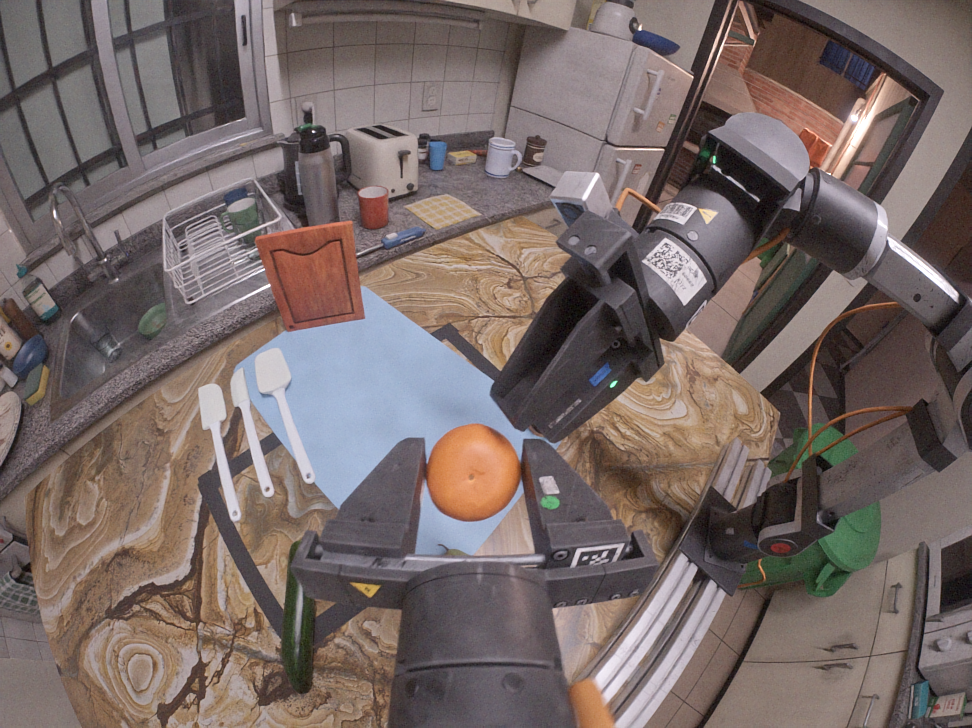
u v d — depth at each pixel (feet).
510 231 2.901
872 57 1.382
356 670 0.939
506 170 3.721
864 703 0.889
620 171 3.981
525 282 2.471
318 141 1.940
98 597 0.697
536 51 3.336
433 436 1.626
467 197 3.316
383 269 2.331
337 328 1.933
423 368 1.858
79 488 0.949
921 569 1.308
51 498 0.825
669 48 2.936
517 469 0.631
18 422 0.901
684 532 1.438
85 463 1.040
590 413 0.702
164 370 1.633
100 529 0.894
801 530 0.816
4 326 0.933
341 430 1.557
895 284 0.382
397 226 2.791
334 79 2.575
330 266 1.628
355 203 2.981
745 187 0.447
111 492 1.027
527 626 0.278
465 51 3.231
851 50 1.594
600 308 0.462
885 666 0.992
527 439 0.650
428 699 0.202
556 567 0.414
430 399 1.748
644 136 3.727
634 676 1.026
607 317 0.487
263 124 2.453
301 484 1.365
